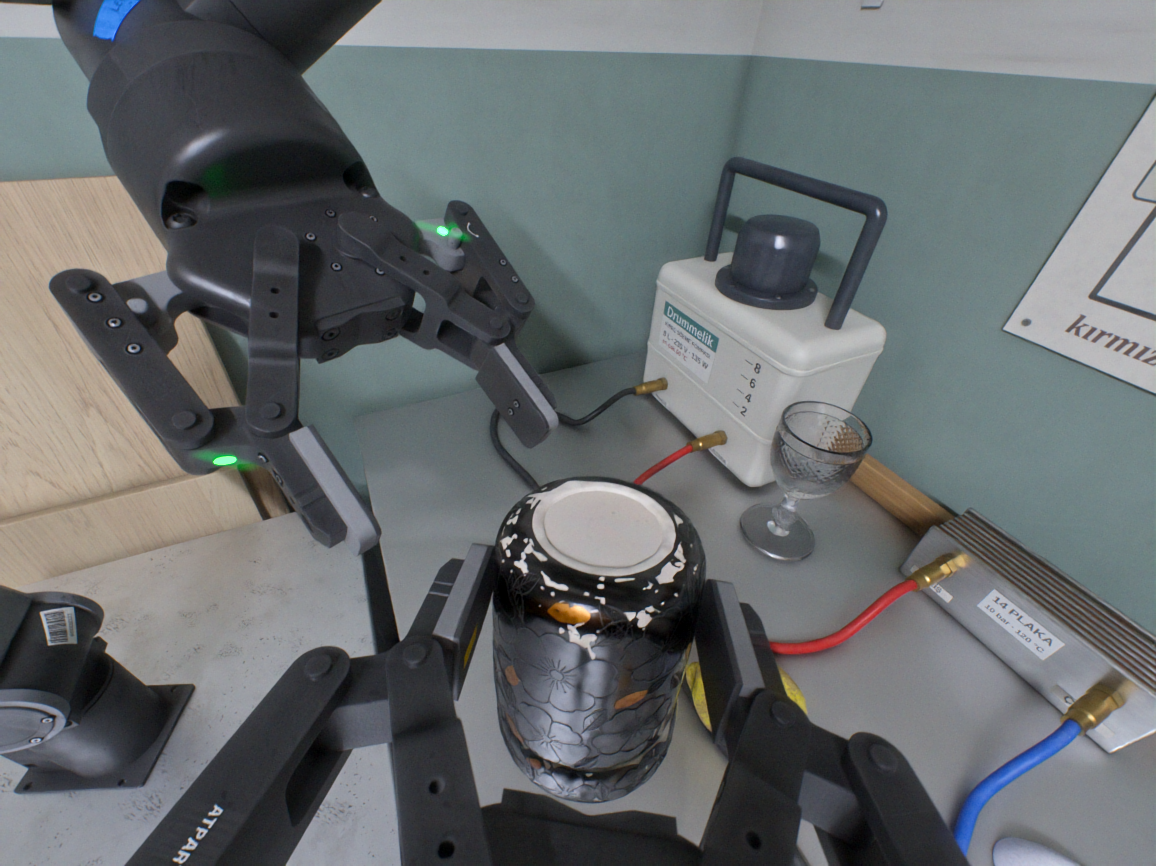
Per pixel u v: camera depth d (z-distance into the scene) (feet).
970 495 1.907
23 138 1.477
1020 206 1.551
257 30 0.569
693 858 0.261
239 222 0.519
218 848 0.239
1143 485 1.456
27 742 1.045
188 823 0.246
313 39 0.613
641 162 2.378
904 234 1.886
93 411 1.866
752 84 2.335
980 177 1.626
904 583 1.573
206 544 1.843
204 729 1.364
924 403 1.978
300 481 0.446
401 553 1.814
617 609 0.380
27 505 1.922
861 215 2.019
